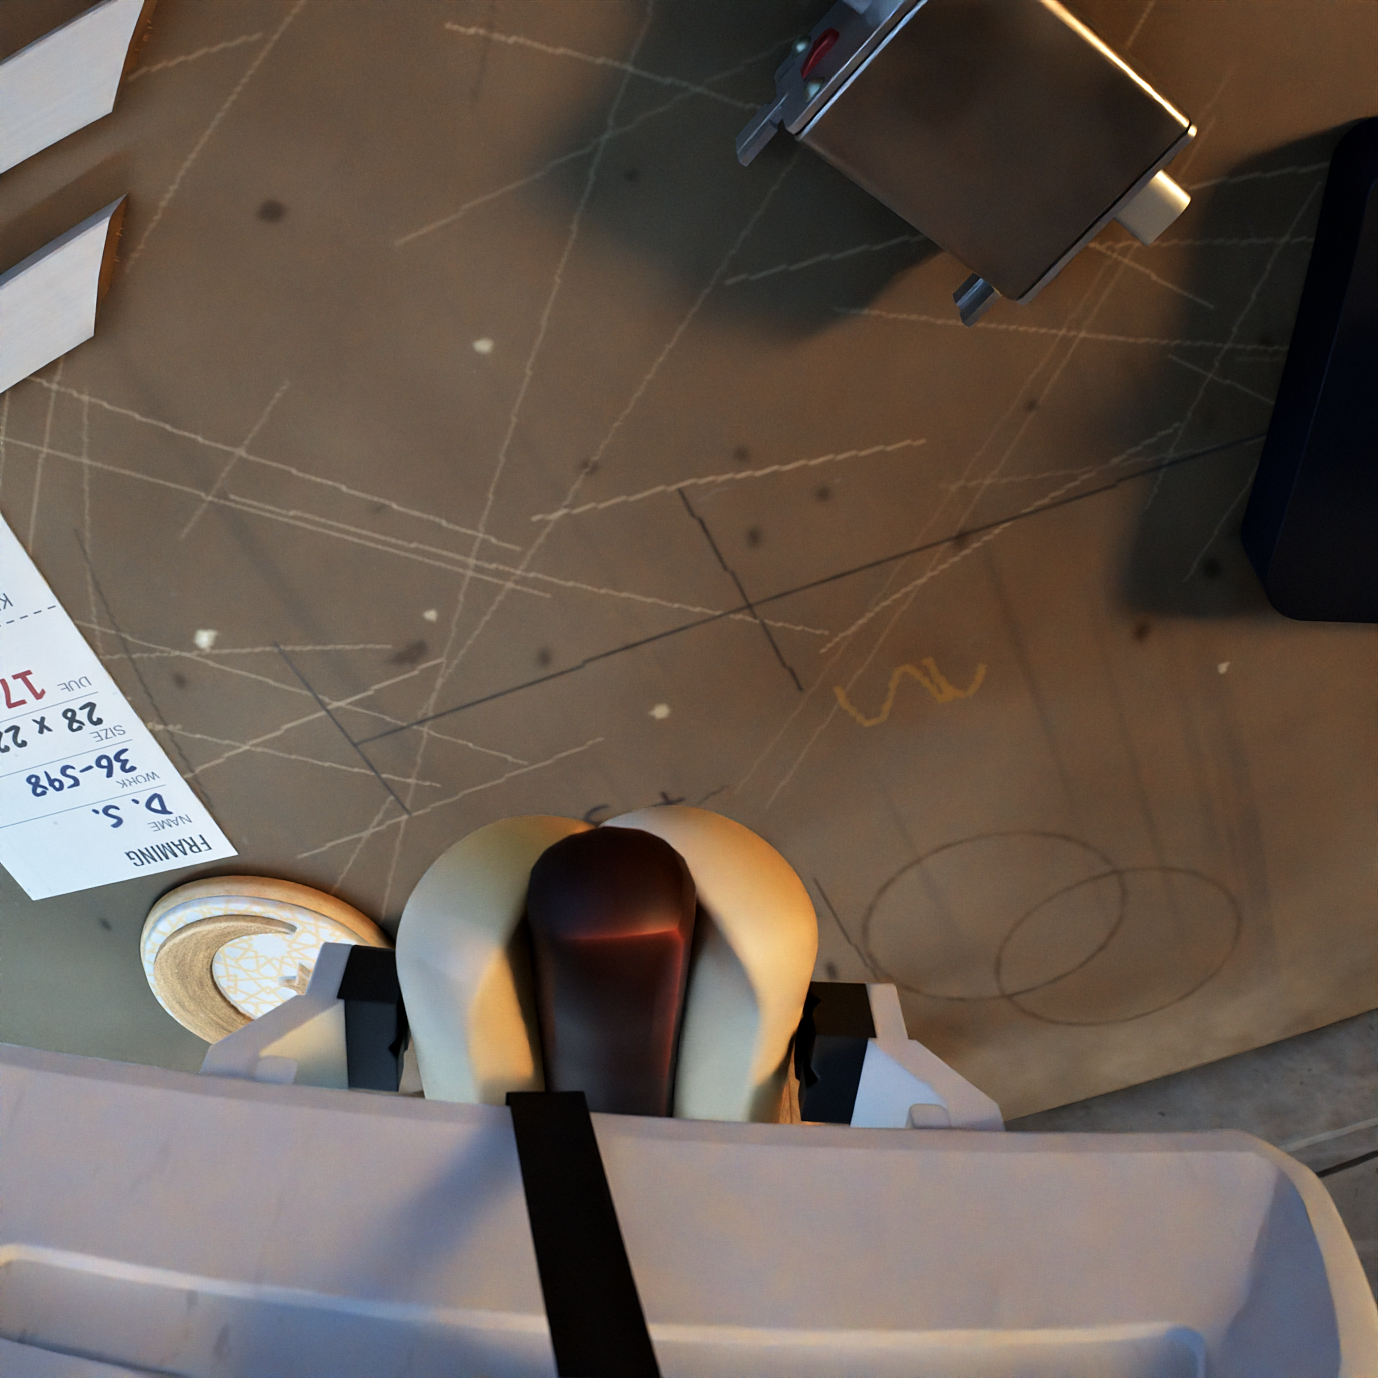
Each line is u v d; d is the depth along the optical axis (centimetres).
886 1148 18.5
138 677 32.1
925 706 33.2
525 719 33.2
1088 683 32.8
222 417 27.5
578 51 22.7
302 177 24.1
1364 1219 39.0
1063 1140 18.9
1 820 35.2
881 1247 16.8
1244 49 22.4
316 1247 15.8
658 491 29.0
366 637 31.5
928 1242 16.9
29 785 34.4
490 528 29.6
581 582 30.6
